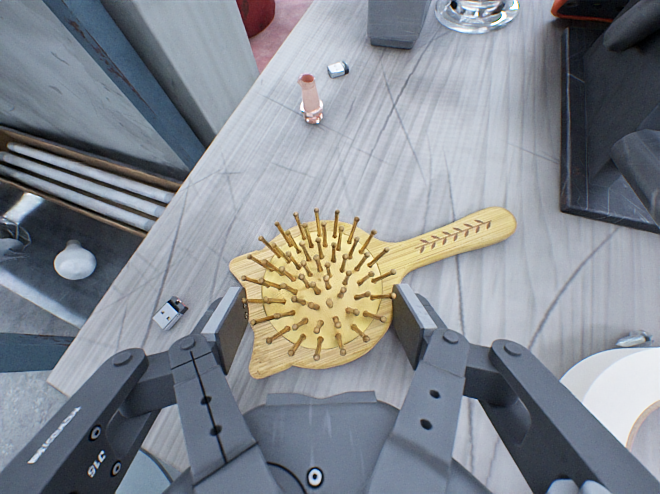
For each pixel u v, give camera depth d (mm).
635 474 50
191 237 174
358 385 128
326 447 57
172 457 124
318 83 224
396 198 169
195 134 402
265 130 207
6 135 671
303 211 173
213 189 188
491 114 190
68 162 602
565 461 57
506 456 111
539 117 184
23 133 713
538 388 69
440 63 218
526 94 194
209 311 112
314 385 130
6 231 519
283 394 71
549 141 175
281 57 245
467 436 116
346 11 266
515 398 83
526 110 188
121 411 81
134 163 630
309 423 62
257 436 59
